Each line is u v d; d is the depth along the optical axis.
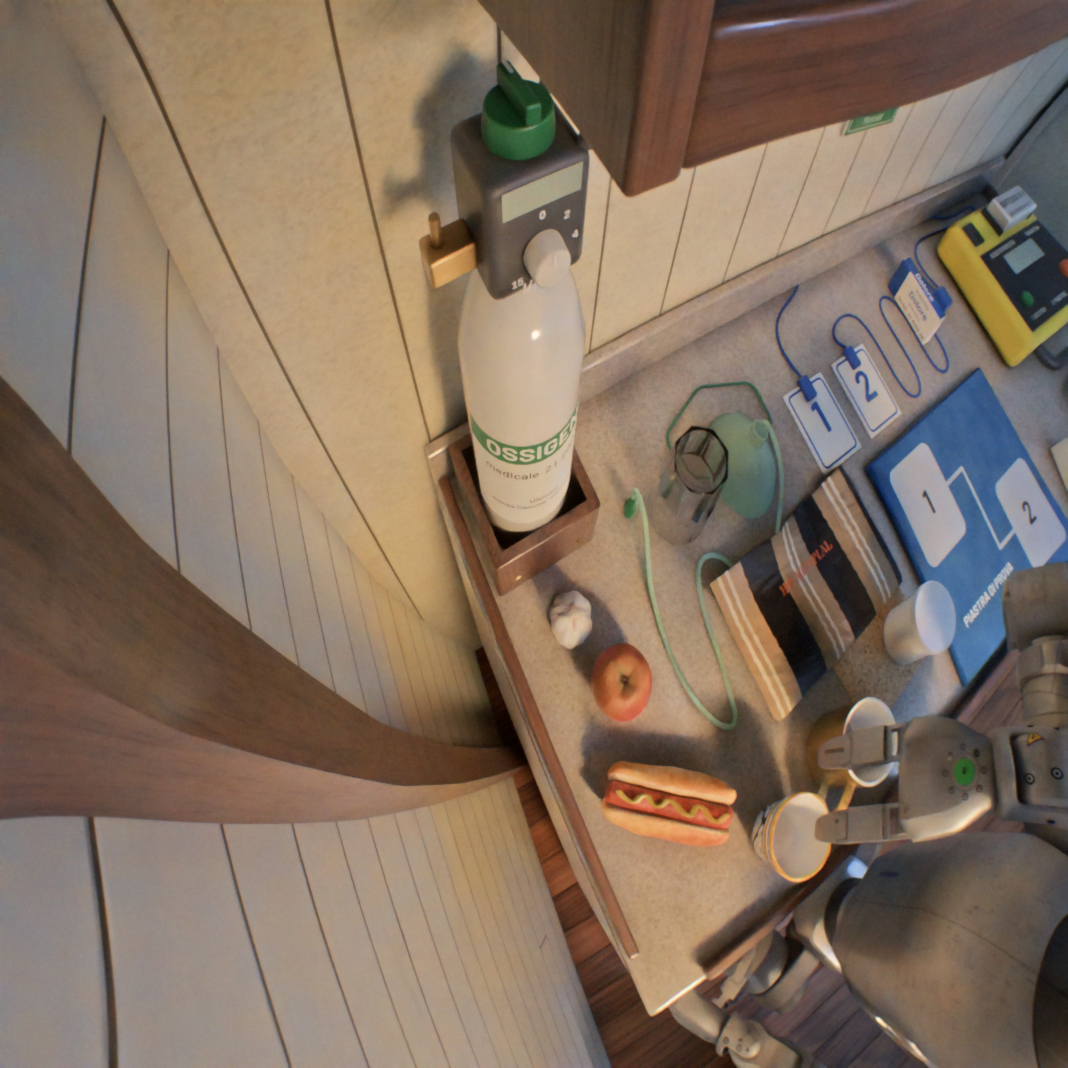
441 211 0.435
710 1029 0.611
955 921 0.407
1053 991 0.340
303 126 0.317
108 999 0.112
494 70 0.358
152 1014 0.124
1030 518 0.692
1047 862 0.385
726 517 0.716
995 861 0.413
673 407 0.765
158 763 0.135
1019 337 0.746
